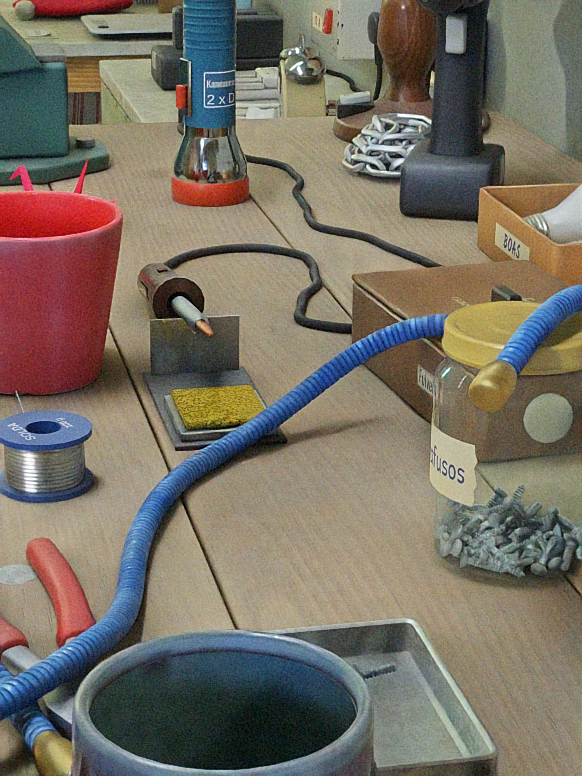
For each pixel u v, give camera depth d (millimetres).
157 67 2345
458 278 1096
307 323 1165
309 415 1021
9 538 864
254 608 798
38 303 1014
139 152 1634
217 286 1251
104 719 482
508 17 1794
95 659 720
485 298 1059
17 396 950
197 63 1429
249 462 955
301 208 1453
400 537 869
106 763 442
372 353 994
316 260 1314
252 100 2277
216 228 1393
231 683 502
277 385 1066
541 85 1717
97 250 1019
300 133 1716
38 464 901
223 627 781
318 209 1451
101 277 1032
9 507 897
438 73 1424
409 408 1033
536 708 720
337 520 887
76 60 3058
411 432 998
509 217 1272
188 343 1070
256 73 2311
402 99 1686
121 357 1123
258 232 1384
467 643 770
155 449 971
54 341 1029
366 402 1041
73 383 1050
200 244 1350
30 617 788
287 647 494
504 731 703
